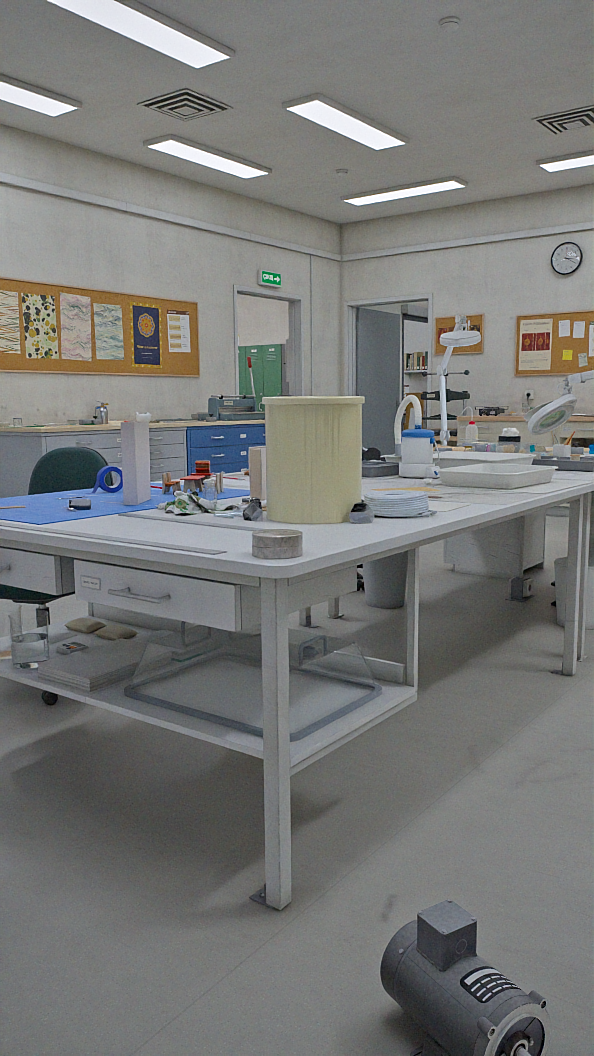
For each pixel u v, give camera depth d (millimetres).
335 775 2348
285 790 1697
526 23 4349
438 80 5110
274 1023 1412
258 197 7977
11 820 2111
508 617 4040
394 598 4234
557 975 1523
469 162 6874
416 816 2112
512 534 4875
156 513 2261
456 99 5435
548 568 5207
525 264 8049
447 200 8169
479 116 5764
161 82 5099
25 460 5367
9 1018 1430
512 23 4347
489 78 5086
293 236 8567
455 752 2494
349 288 9255
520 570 4406
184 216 7305
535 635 3727
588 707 2848
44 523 2077
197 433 6368
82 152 6385
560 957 1572
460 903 1744
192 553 1652
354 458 2058
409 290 8821
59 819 2114
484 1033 1202
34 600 2909
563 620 3857
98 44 4553
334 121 5731
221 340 7824
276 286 8343
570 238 7766
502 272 8195
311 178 7318
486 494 2628
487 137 6226
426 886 1807
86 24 4312
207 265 7588
